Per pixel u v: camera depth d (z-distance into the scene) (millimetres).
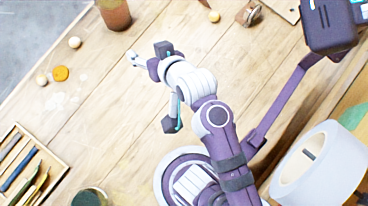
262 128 814
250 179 487
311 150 495
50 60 975
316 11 558
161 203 879
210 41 994
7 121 947
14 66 1883
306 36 571
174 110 593
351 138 430
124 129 952
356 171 407
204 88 498
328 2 547
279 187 457
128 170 935
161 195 882
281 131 960
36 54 1896
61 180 927
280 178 477
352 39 529
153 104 964
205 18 1004
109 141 946
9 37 1907
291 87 830
